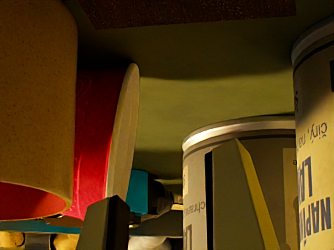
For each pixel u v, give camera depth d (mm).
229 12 277
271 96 436
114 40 365
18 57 289
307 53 350
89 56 382
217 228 140
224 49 375
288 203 451
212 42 367
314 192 333
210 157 155
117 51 377
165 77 409
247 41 366
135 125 422
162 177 604
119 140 422
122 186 418
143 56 383
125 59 386
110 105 353
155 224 645
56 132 296
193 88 424
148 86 421
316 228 328
